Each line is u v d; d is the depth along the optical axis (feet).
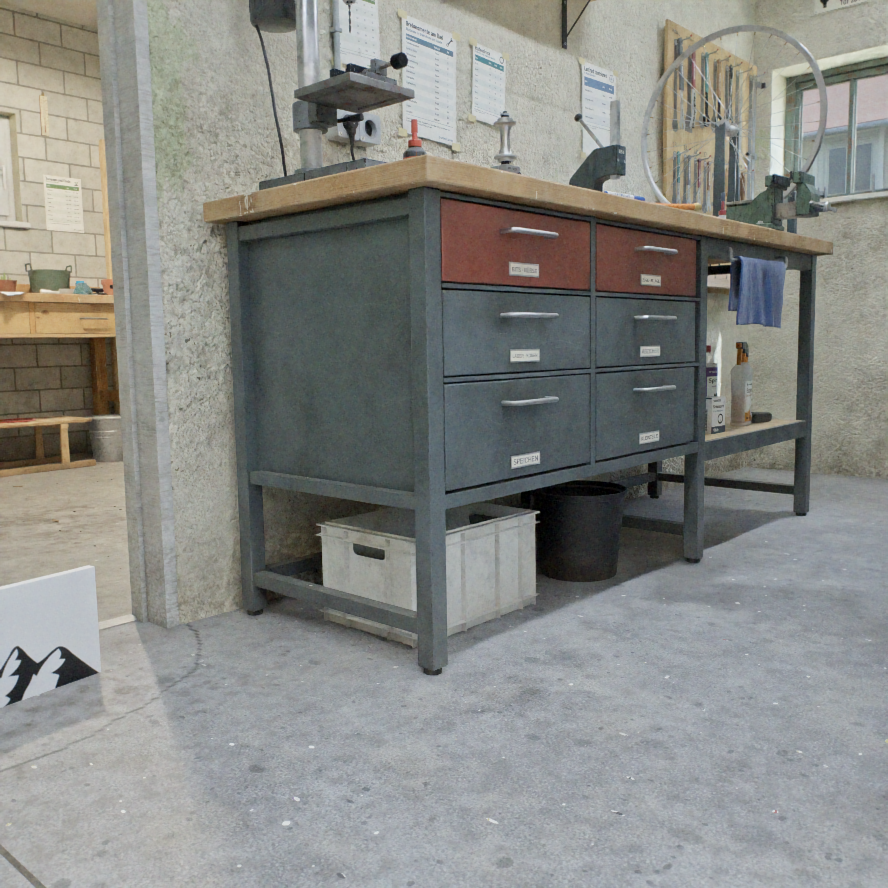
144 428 6.005
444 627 5.132
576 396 6.014
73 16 15.533
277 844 3.419
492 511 6.633
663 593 6.704
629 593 6.719
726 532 8.770
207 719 4.577
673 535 8.676
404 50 7.376
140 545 6.145
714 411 8.166
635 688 4.888
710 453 7.659
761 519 9.368
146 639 5.848
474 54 8.036
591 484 7.650
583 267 5.980
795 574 7.177
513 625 6.008
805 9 11.991
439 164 4.667
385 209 5.014
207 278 6.140
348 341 5.452
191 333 6.064
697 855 3.299
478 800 3.722
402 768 4.013
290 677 5.136
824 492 10.923
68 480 12.987
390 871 3.232
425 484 4.986
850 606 6.303
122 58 5.746
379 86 5.363
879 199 11.598
